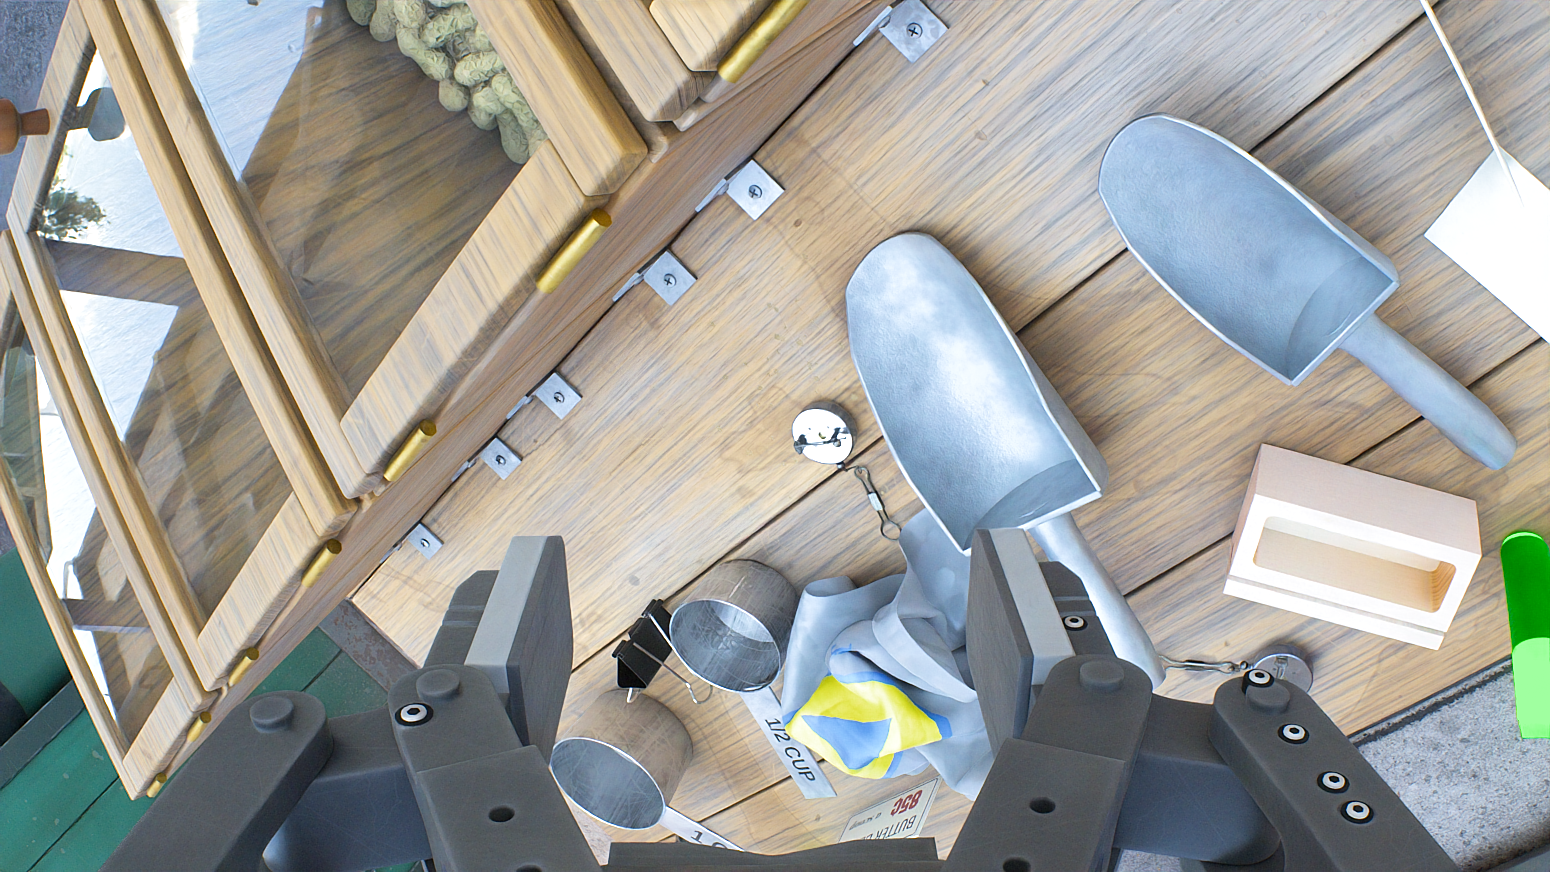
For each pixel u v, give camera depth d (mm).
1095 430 564
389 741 136
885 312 565
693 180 419
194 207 417
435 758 126
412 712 132
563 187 293
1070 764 115
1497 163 423
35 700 2088
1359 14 419
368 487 389
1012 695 149
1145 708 132
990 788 112
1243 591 527
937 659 578
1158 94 470
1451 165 433
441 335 336
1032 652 145
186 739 574
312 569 421
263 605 444
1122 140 454
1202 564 578
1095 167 497
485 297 320
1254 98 454
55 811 1832
